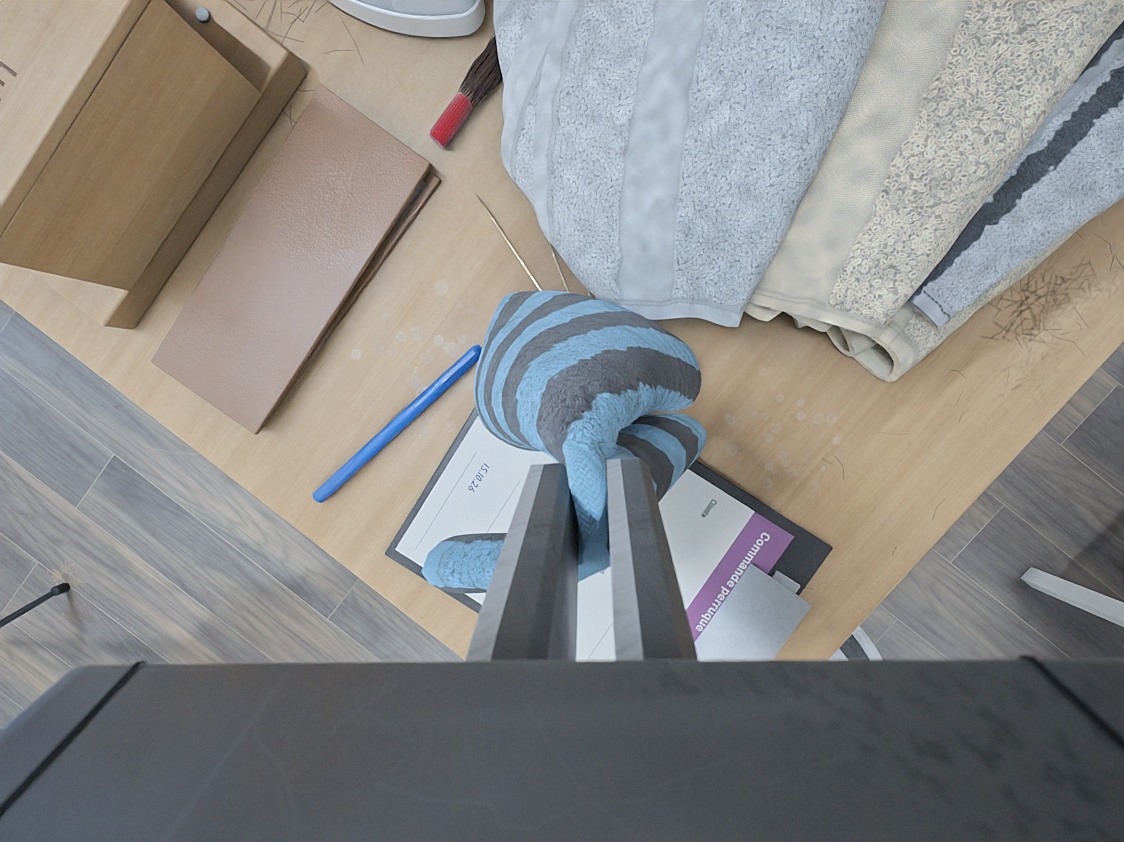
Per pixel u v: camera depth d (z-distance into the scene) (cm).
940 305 22.5
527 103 23.8
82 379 123.6
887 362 26.7
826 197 20.7
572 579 8.2
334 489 28.7
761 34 18.4
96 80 19.5
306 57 27.5
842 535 28.2
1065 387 27.0
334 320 28.2
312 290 27.1
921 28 18.4
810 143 18.7
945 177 18.6
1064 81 17.4
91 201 22.3
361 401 28.9
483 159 27.4
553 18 23.2
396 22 26.0
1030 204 20.7
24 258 21.5
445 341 28.4
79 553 127.4
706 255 22.4
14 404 125.0
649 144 21.5
